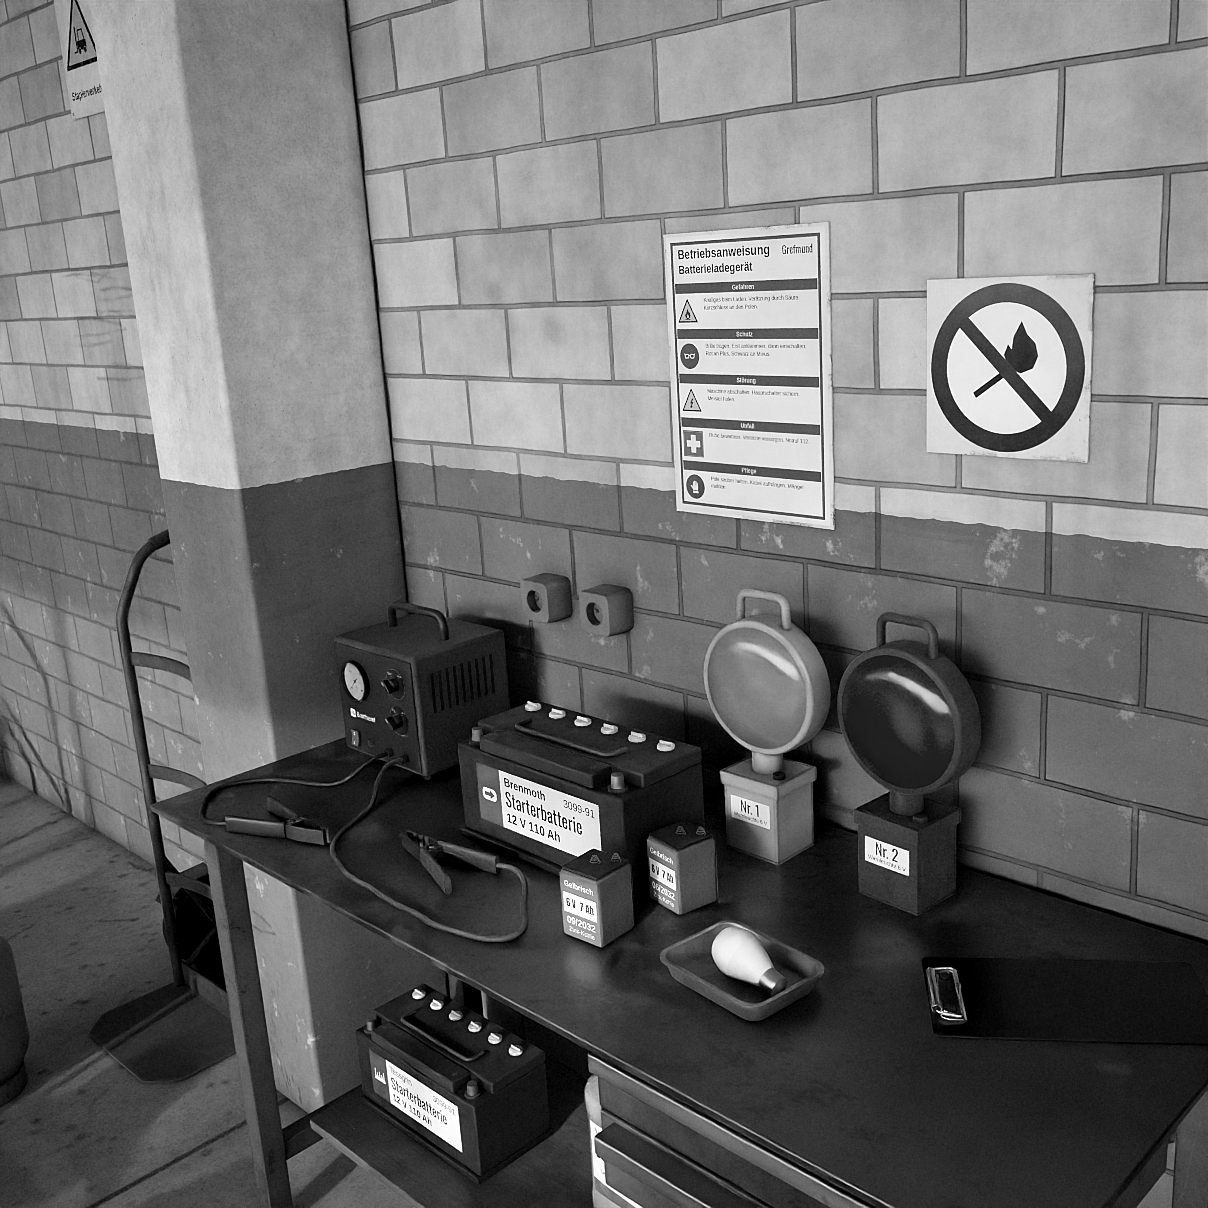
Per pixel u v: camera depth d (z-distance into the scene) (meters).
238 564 2.371
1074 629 1.607
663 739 1.846
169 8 2.116
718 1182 1.410
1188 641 1.509
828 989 1.510
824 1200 1.248
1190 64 1.368
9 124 3.460
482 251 2.230
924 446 1.700
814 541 1.863
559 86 2.016
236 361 2.282
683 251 1.910
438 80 2.212
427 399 2.434
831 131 1.693
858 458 1.777
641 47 1.884
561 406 2.177
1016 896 1.695
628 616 2.159
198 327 2.280
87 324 3.396
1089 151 1.463
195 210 2.199
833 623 1.872
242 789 2.213
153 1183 2.522
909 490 1.731
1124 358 1.488
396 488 2.570
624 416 2.077
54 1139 2.672
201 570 2.482
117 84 2.290
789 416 1.840
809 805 1.853
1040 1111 1.278
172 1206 2.456
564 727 1.918
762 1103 1.316
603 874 1.614
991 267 1.578
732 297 1.865
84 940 3.484
